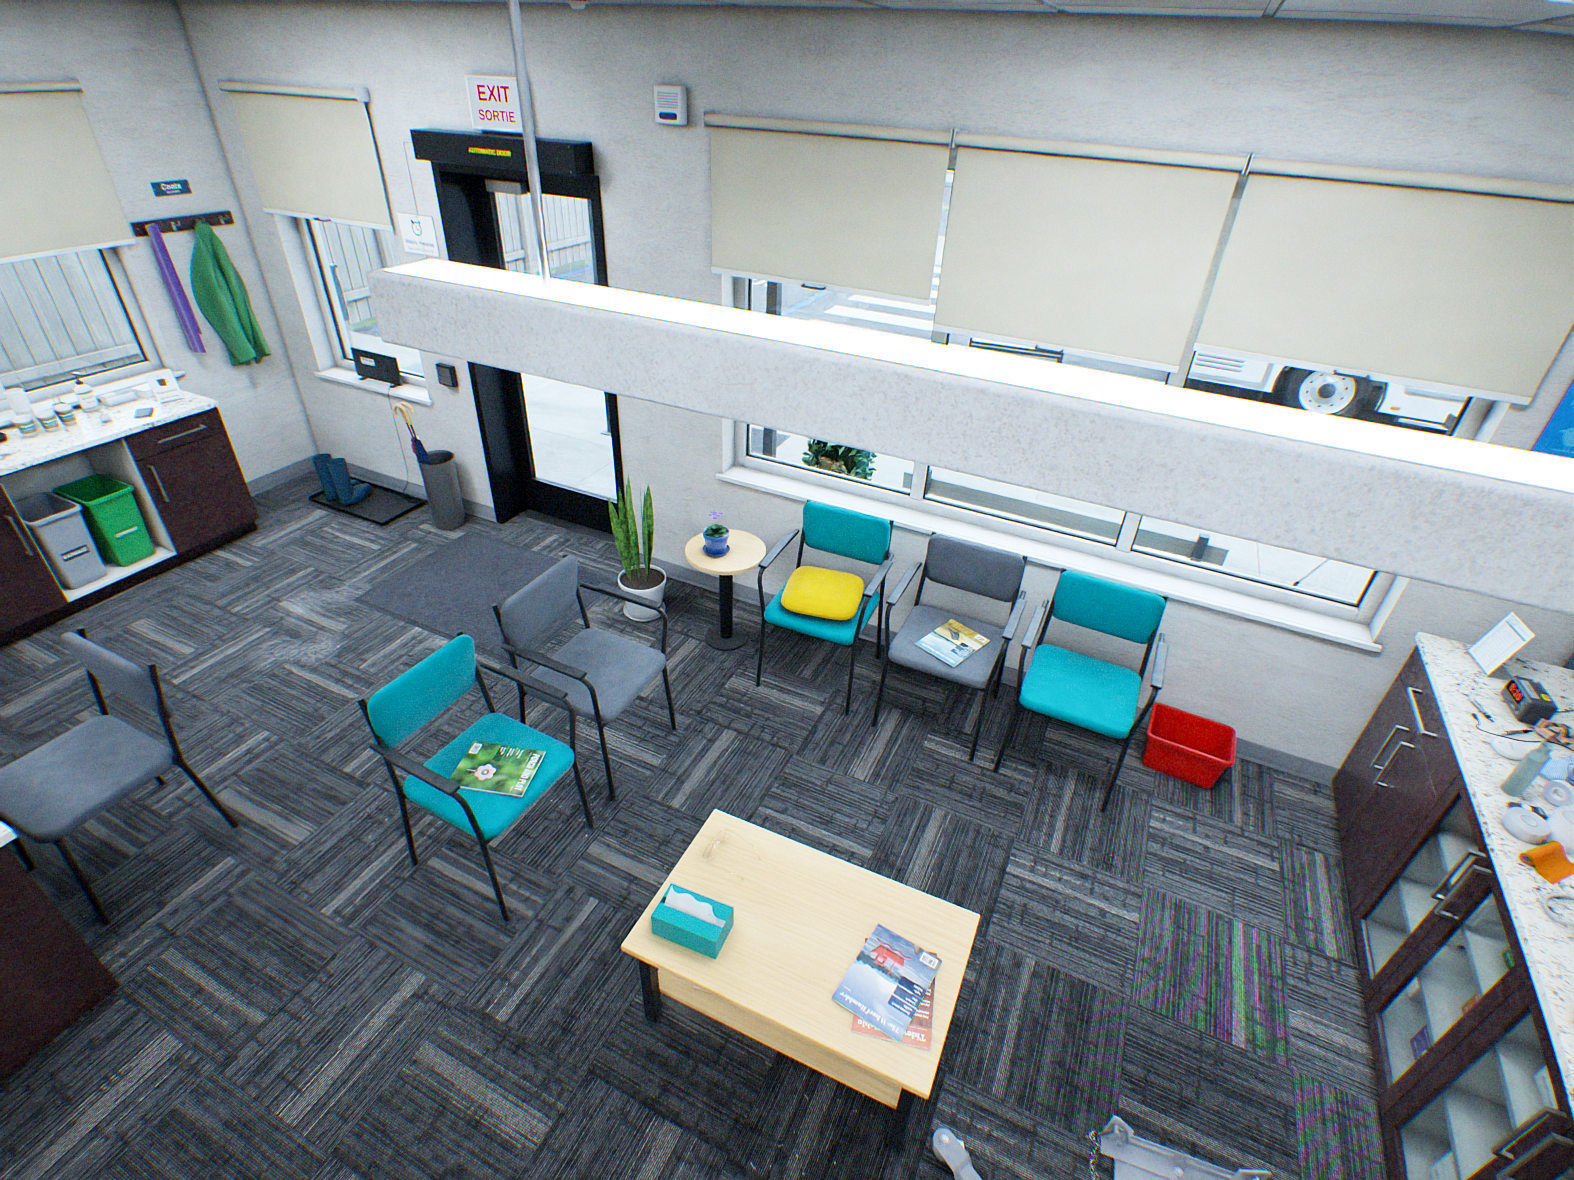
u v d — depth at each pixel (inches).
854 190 120.62
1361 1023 100.19
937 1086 92.27
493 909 109.38
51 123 149.00
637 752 135.65
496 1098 89.29
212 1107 87.15
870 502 152.78
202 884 110.46
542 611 124.02
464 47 138.81
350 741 134.73
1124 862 120.15
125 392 169.50
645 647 131.70
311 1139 85.03
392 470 209.01
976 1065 94.42
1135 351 114.30
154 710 105.80
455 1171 83.16
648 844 119.77
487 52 137.34
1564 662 110.14
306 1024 95.16
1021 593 135.65
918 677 155.41
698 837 99.82
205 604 165.69
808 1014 81.44
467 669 111.31
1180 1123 89.72
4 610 147.80
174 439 166.90
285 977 99.89
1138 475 17.79
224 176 179.84
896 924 90.59
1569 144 85.07
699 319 21.82
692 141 129.18
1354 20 88.04
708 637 162.51
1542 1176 61.48
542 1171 83.52
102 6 151.71
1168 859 120.87
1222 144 98.88
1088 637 142.15
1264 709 133.83
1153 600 124.28
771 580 169.01
